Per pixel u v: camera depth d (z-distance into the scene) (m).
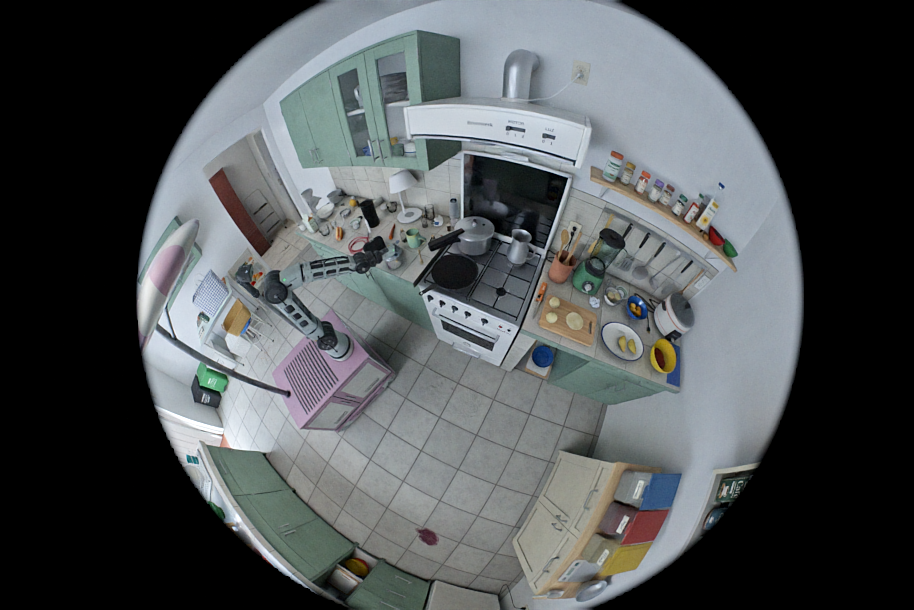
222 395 1.252
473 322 1.212
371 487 1.129
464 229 1.133
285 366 1.070
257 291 0.735
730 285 0.540
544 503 0.938
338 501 0.989
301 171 1.667
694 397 0.605
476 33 0.393
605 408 1.490
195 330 1.011
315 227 1.383
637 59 0.230
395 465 1.267
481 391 1.634
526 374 1.707
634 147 0.563
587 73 0.404
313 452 1.215
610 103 0.469
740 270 0.462
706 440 0.377
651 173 0.600
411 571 0.639
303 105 0.623
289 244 2.716
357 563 0.546
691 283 0.790
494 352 1.464
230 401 1.251
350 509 0.967
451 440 1.411
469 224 1.152
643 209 0.754
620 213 0.841
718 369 0.505
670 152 0.467
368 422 1.449
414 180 1.189
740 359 0.370
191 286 0.907
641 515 0.314
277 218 2.869
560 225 1.094
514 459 1.317
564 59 0.395
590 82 0.435
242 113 0.633
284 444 1.186
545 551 0.521
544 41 0.351
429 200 1.383
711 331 0.643
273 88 0.610
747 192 0.261
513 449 1.364
